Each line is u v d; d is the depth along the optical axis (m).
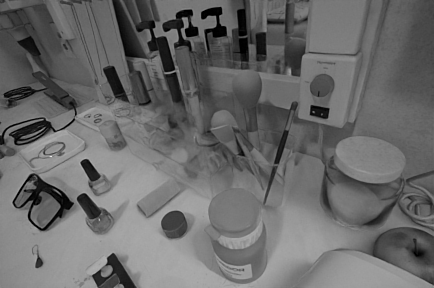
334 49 0.240
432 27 0.224
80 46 0.670
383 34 0.250
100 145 0.527
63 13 0.617
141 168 0.437
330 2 0.220
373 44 0.237
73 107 0.688
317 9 0.230
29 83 1.115
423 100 0.260
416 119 0.274
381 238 0.225
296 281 0.245
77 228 0.344
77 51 0.703
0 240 0.347
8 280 0.293
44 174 0.467
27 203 0.404
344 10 0.216
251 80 0.265
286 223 0.301
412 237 0.211
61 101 0.745
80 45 0.666
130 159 0.466
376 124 0.306
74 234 0.336
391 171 0.226
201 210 0.338
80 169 0.463
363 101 0.300
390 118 0.291
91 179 0.374
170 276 0.268
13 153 0.546
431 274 0.189
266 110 0.410
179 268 0.274
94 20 0.515
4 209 0.400
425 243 0.206
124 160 0.466
